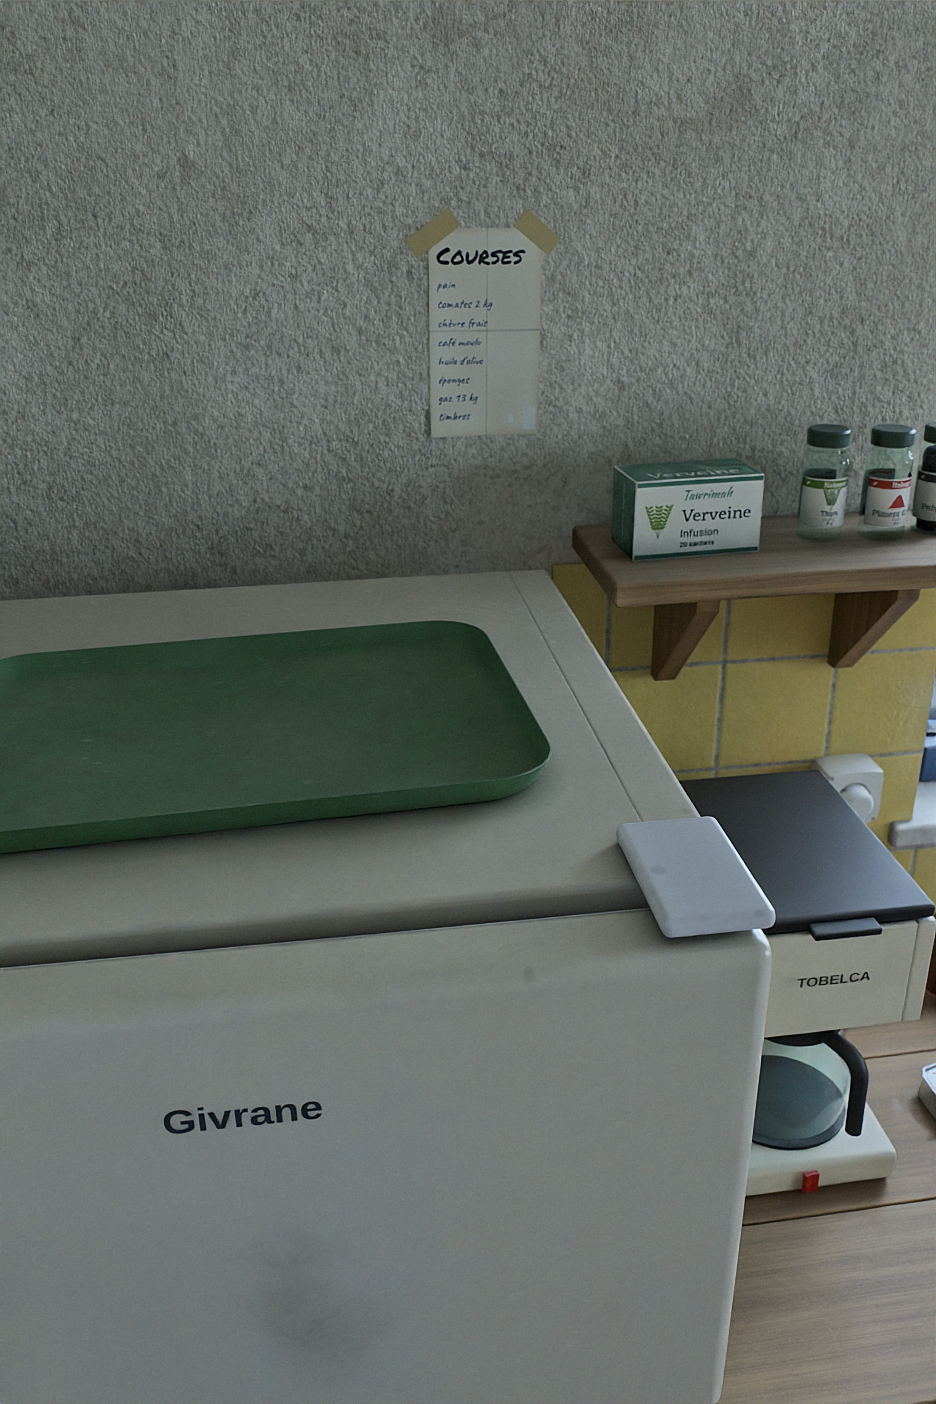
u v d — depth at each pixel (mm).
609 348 1181
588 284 1153
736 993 628
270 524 1204
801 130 1124
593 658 955
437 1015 606
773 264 1171
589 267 1147
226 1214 640
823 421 1243
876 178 1151
